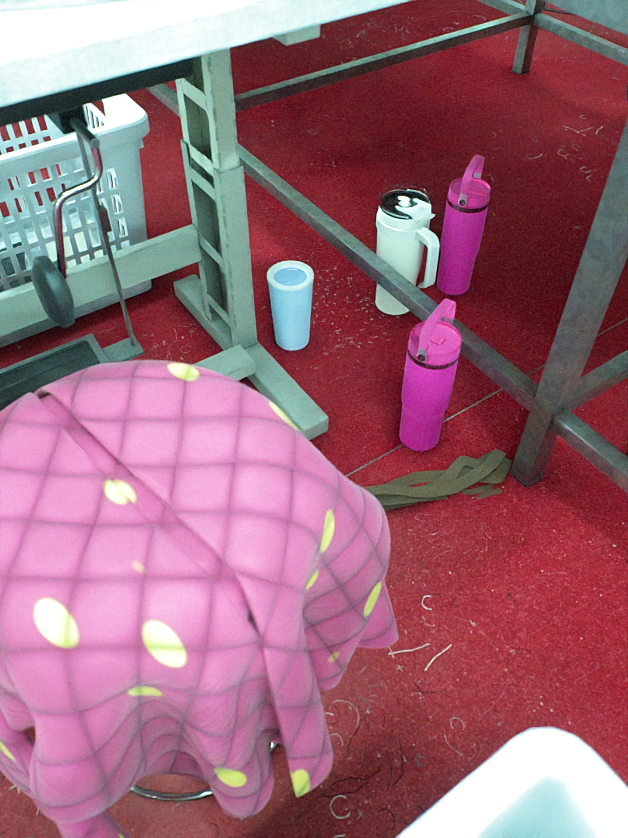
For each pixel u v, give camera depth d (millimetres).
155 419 706
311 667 700
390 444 1313
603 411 1370
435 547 1169
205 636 580
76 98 787
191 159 1200
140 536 620
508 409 1372
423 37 2574
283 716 669
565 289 1617
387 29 2622
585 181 1926
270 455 677
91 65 658
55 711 576
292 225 1781
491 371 1199
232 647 599
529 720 987
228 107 1065
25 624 569
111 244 1467
